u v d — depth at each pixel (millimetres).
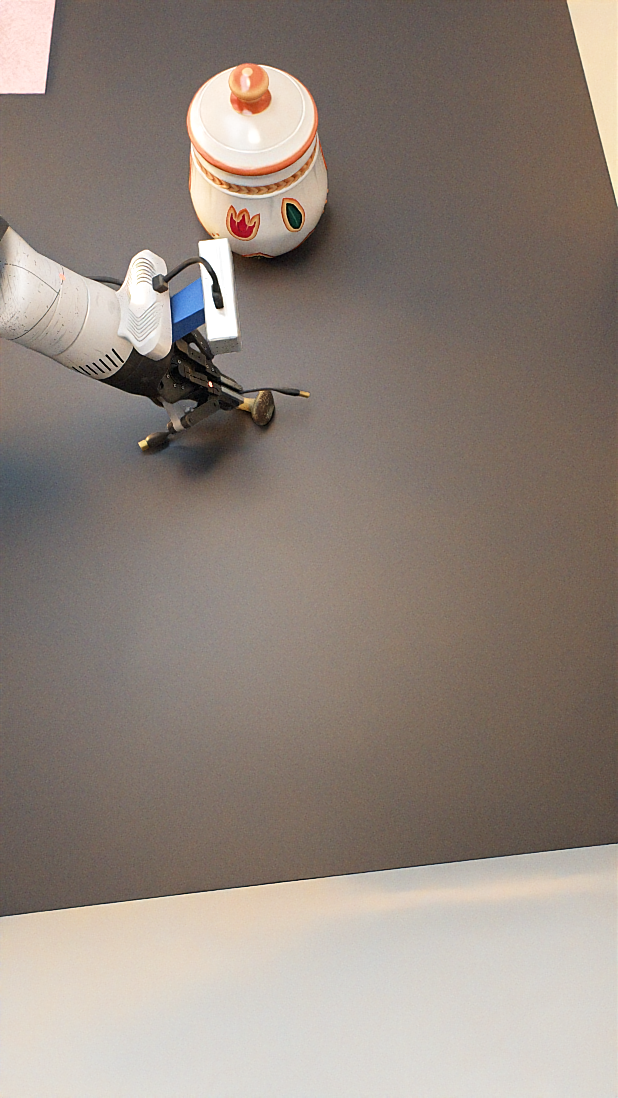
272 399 829
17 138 945
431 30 984
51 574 800
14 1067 284
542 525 810
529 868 630
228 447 836
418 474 826
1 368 863
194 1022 312
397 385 854
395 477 826
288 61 973
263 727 758
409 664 773
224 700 765
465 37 980
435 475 826
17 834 734
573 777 743
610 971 317
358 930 458
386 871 714
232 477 827
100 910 677
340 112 952
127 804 740
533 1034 256
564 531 808
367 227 908
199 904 642
